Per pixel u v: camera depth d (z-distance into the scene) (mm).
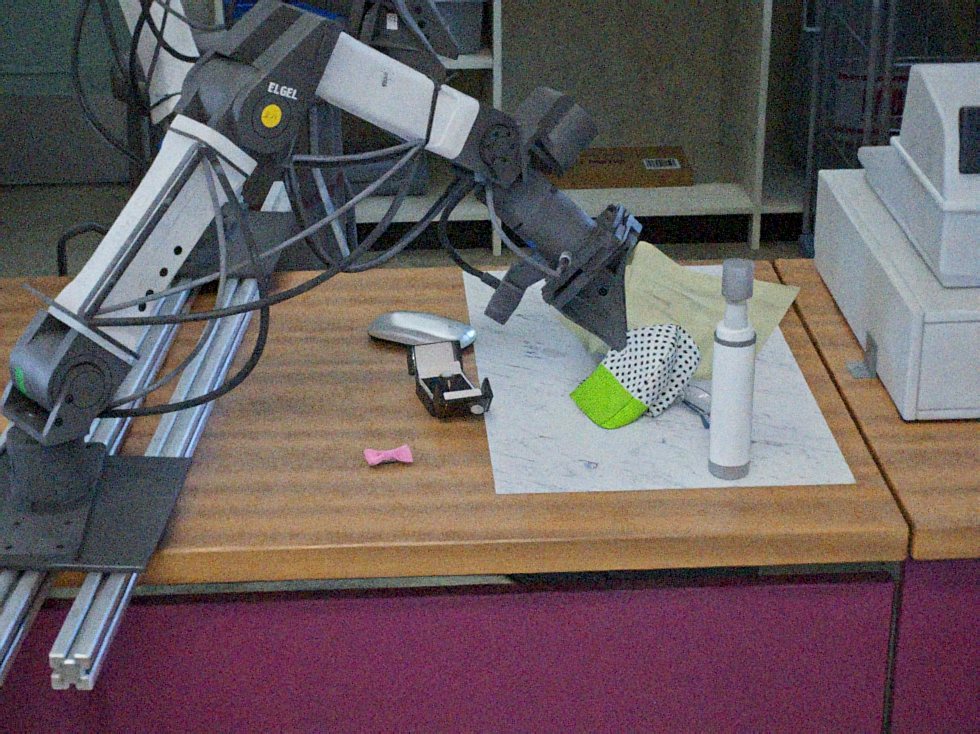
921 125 2012
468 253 5012
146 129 3461
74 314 1676
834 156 5073
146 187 1726
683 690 1873
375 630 1831
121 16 5312
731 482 1871
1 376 2091
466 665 1850
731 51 5225
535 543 1782
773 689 1878
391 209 1777
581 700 1871
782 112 5426
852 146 5037
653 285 2260
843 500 1842
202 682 1841
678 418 1993
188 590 3551
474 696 1863
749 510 1826
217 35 3730
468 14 4822
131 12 2279
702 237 5064
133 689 1840
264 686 1846
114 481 1799
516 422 1987
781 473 1887
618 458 1916
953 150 1933
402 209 4976
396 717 1866
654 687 1870
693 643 1855
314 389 2060
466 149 1872
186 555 1767
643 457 1918
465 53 4864
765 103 4890
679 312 2217
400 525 1802
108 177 5472
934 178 1972
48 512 1726
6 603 1633
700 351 2136
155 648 1825
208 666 1835
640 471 1892
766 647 1861
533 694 1865
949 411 1975
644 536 1788
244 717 1857
